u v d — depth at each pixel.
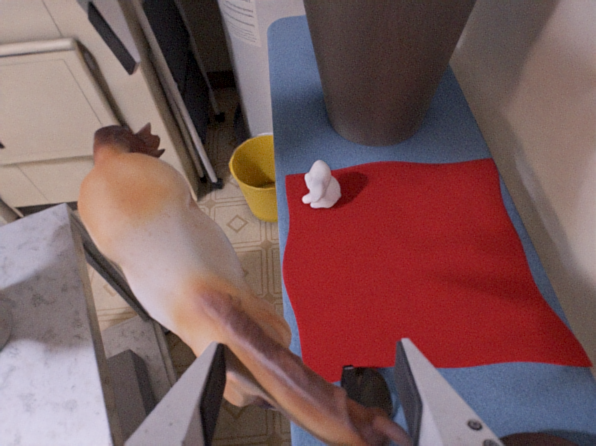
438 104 0.756
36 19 1.070
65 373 0.685
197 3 1.811
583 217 0.579
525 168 0.714
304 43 0.885
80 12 1.065
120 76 1.226
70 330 0.726
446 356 0.505
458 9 0.520
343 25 0.530
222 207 1.736
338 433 0.136
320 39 0.577
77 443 0.625
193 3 1.809
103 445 0.621
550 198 0.651
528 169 0.705
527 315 0.528
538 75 0.650
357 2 0.497
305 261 0.590
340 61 0.581
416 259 0.582
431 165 0.676
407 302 0.547
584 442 0.447
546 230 0.670
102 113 1.286
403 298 0.551
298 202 0.649
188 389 0.133
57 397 0.664
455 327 0.525
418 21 0.512
